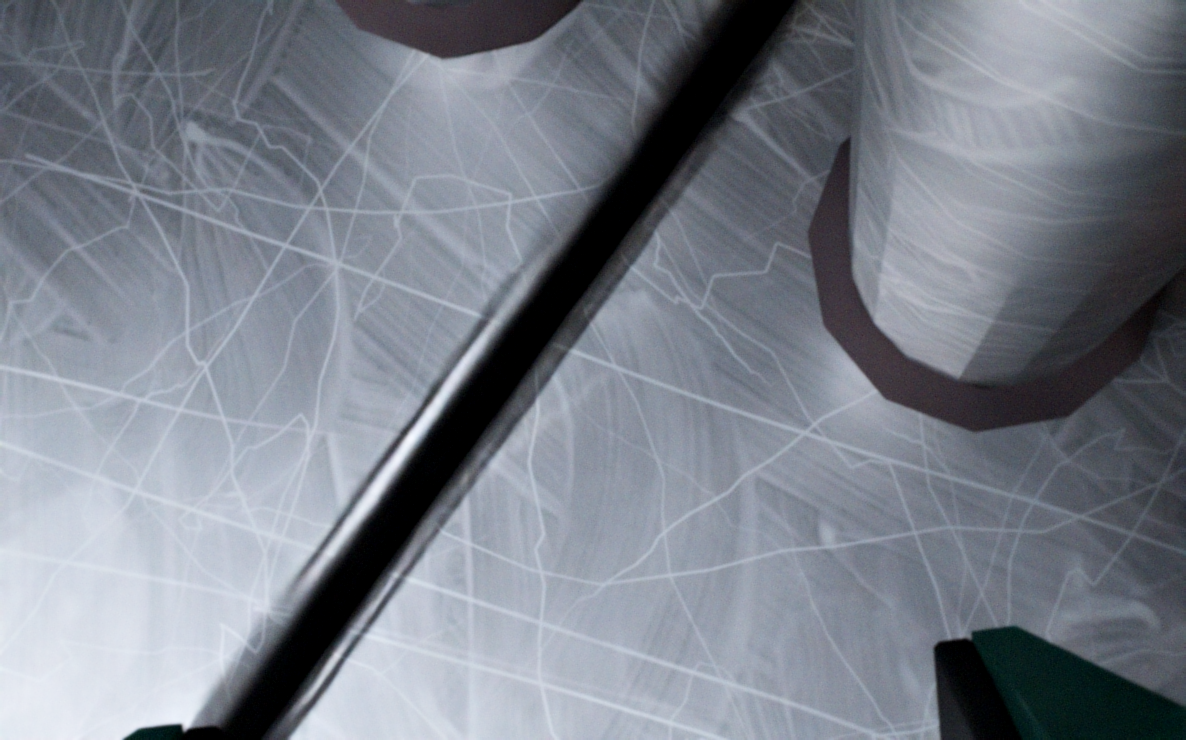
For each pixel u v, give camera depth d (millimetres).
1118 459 238
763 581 241
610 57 249
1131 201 121
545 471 245
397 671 245
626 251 247
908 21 112
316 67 254
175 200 254
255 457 250
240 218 253
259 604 248
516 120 250
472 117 251
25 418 254
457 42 249
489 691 243
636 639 242
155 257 254
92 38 258
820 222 242
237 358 251
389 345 249
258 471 249
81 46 258
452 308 249
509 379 268
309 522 248
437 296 249
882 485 241
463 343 248
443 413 249
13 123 258
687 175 247
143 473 251
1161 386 238
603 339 246
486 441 247
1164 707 90
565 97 250
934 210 149
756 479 242
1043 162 117
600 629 243
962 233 149
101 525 251
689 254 246
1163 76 92
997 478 239
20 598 251
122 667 249
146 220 254
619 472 244
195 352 252
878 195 169
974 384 234
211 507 250
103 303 254
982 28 100
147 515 250
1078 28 90
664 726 241
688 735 240
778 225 245
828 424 242
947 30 106
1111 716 90
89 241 255
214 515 249
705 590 242
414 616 245
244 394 251
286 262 252
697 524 243
